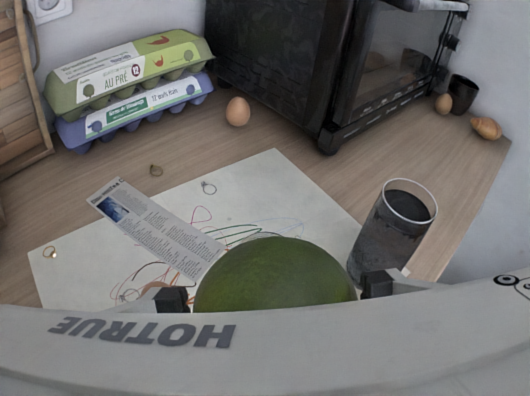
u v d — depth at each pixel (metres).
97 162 0.514
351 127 0.561
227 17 0.563
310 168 0.561
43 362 0.057
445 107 0.743
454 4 0.484
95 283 0.372
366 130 0.664
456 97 0.743
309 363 0.059
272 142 0.597
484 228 0.937
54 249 0.387
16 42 0.386
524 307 0.062
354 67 0.455
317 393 0.051
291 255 0.126
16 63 0.405
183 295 0.131
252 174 0.534
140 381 0.055
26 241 0.392
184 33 0.573
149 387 0.053
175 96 0.585
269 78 0.566
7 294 0.333
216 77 0.744
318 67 0.480
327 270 0.127
